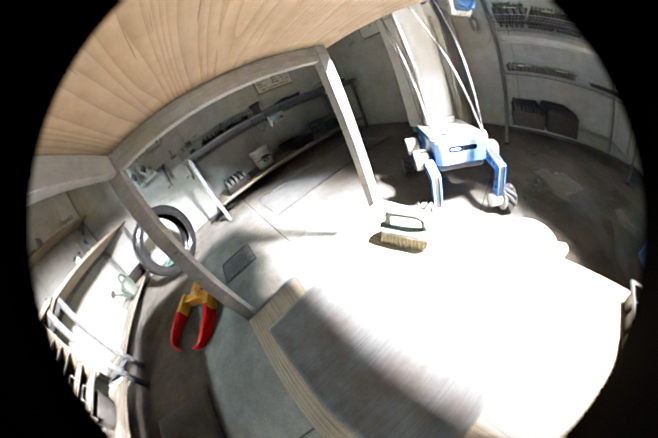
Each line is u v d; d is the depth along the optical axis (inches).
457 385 7.57
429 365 9.62
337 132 121.18
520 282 10.28
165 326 33.49
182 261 12.75
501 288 11.02
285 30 8.26
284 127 98.87
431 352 10.29
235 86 11.58
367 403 9.00
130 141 7.31
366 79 81.78
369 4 6.93
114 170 6.71
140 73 3.34
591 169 14.89
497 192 22.69
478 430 4.23
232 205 85.17
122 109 4.25
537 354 5.60
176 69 5.54
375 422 7.64
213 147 75.72
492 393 5.76
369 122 103.82
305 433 11.97
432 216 20.56
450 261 15.36
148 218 9.95
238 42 7.06
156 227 10.60
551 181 21.95
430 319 12.36
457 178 36.04
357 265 19.60
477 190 30.77
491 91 43.12
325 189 55.25
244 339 25.14
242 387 18.17
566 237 14.03
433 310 12.80
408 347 11.33
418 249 17.89
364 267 19.05
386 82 75.64
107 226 45.23
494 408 4.87
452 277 14.13
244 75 11.61
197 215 81.71
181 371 21.35
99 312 25.10
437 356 9.86
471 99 52.32
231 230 61.08
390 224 19.32
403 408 7.89
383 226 19.51
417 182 40.60
